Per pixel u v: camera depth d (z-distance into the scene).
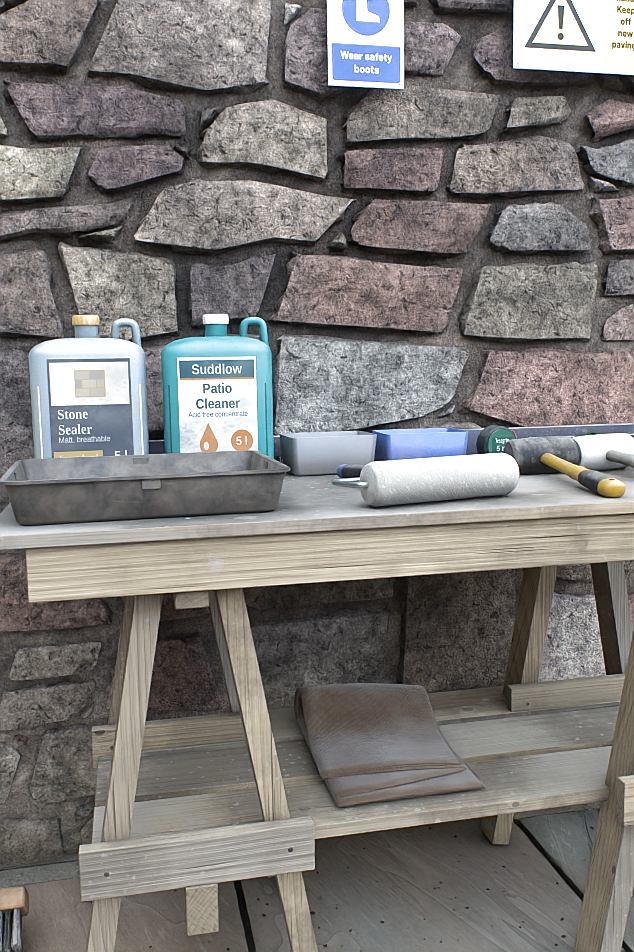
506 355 1.825
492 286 1.788
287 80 1.657
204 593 1.121
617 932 1.369
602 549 1.223
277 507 1.211
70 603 1.687
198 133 1.669
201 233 1.659
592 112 1.807
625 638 1.768
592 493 1.287
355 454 1.561
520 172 1.778
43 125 1.580
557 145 1.790
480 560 1.185
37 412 1.420
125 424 1.450
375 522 1.137
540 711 1.718
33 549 1.059
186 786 1.428
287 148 1.683
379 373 1.770
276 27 1.667
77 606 1.693
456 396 1.830
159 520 1.124
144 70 1.608
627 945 1.463
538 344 1.851
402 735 1.561
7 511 1.217
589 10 1.730
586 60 1.741
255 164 1.677
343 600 1.796
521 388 1.833
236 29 1.639
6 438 1.629
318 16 1.655
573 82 1.784
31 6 1.550
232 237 1.673
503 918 1.535
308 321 1.729
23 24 1.545
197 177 1.674
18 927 1.432
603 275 1.865
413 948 1.460
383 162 1.714
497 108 1.781
